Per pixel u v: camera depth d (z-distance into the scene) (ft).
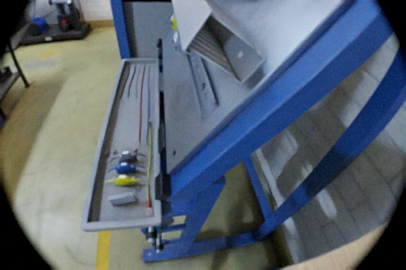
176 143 0.983
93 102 4.750
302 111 0.624
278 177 2.678
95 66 6.036
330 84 0.553
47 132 3.906
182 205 1.224
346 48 0.463
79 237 2.556
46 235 2.465
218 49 0.833
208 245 2.616
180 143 0.946
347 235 1.487
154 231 1.486
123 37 2.480
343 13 0.482
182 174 0.912
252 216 3.064
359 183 1.402
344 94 1.525
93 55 6.585
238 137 0.682
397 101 0.715
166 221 2.099
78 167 3.401
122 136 1.575
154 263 2.455
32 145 3.611
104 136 1.488
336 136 1.643
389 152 1.142
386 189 1.150
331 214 1.703
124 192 1.234
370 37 0.445
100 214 1.111
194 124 0.893
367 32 0.433
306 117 2.040
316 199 1.920
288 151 2.412
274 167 2.776
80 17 8.236
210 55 0.696
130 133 1.606
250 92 0.651
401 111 1.037
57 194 2.975
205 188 0.947
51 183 3.097
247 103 0.688
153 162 1.423
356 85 1.398
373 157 1.278
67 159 3.492
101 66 6.057
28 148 3.544
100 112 4.510
